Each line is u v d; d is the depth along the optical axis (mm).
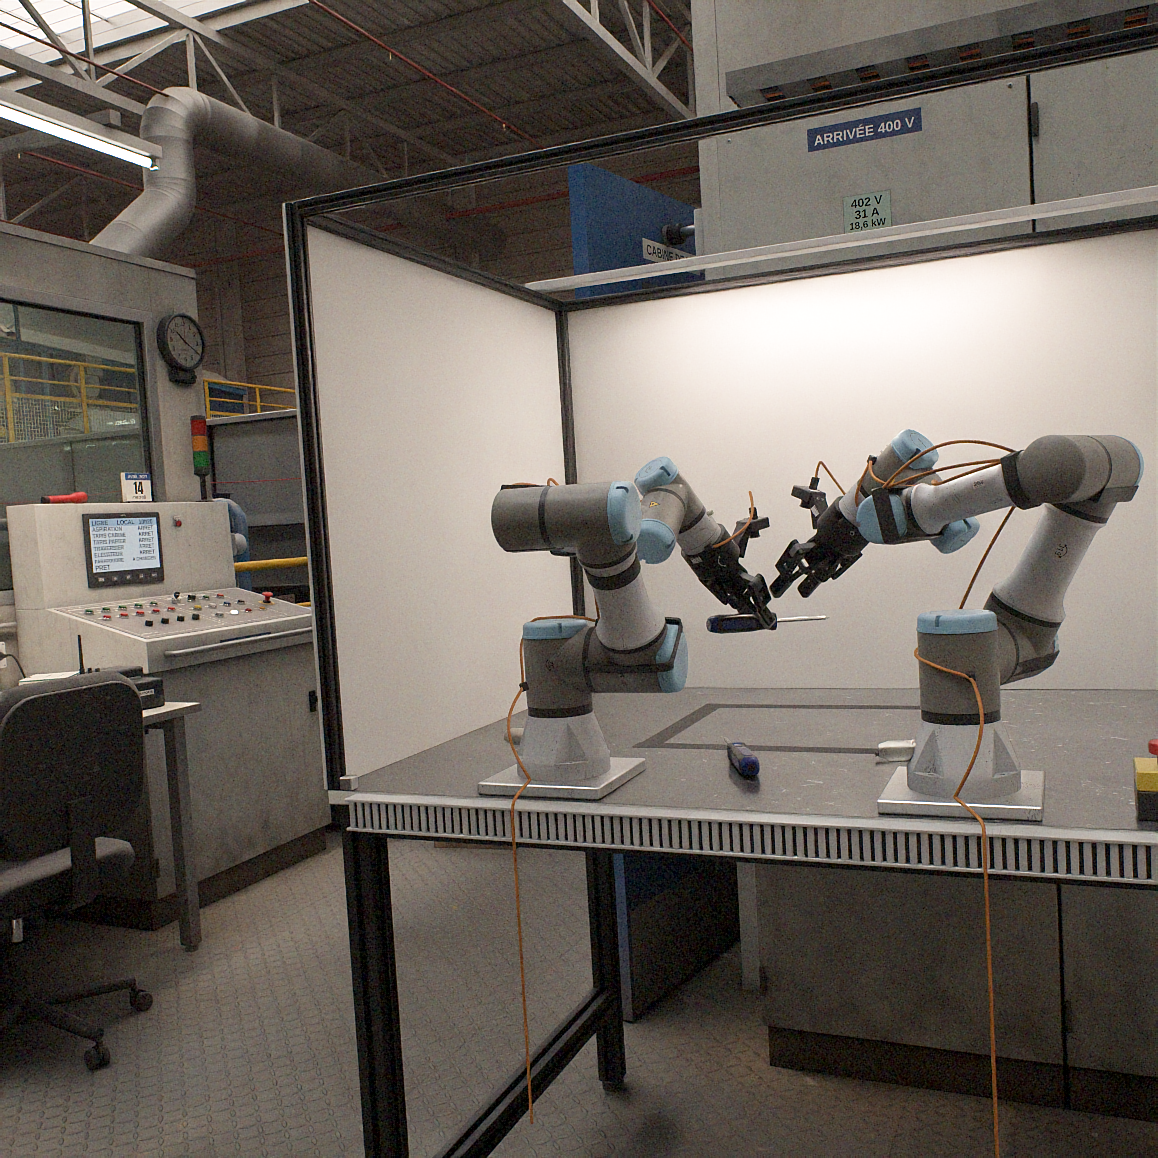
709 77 2713
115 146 3379
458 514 1939
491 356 2071
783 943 2379
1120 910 2106
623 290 2712
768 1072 2419
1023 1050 2196
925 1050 2307
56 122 3162
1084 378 1969
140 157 3445
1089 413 1970
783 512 2197
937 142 2139
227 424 6332
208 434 6369
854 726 1798
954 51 2235
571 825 1393
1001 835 1190
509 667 2095
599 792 1423
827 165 2225
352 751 1631
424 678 1819
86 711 2592
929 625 1296
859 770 1499
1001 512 2039
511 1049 2596
